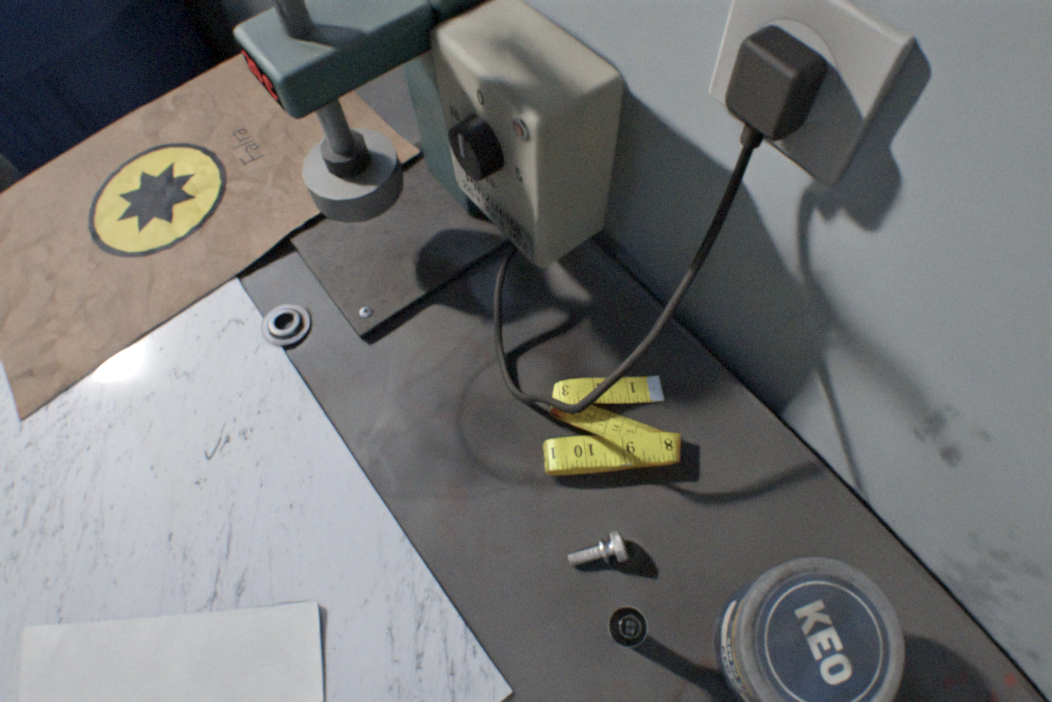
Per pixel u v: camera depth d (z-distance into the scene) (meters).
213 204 0.531
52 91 1.094
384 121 0.570
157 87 1.254
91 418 0.443
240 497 0.412
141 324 0.476
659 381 0.438
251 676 0.360
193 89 0.605
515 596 0.380
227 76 0.611
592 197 0.383
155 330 0.475
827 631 0.300
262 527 0.402
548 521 0.400
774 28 0.252
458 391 0.443
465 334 0.465
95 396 0.451
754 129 0.281
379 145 0.428
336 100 0.371
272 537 0.399
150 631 0.373
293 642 0.369
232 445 0.429
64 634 0.372
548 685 0.356
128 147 0.570
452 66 0.339
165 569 0.391
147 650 0.368
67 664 0.364
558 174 0.340
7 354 0.471
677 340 0.455
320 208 0.430
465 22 0.338
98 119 1.192
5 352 0.471
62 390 0.453
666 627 0.368
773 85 0.251
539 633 0.370
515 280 0.485
